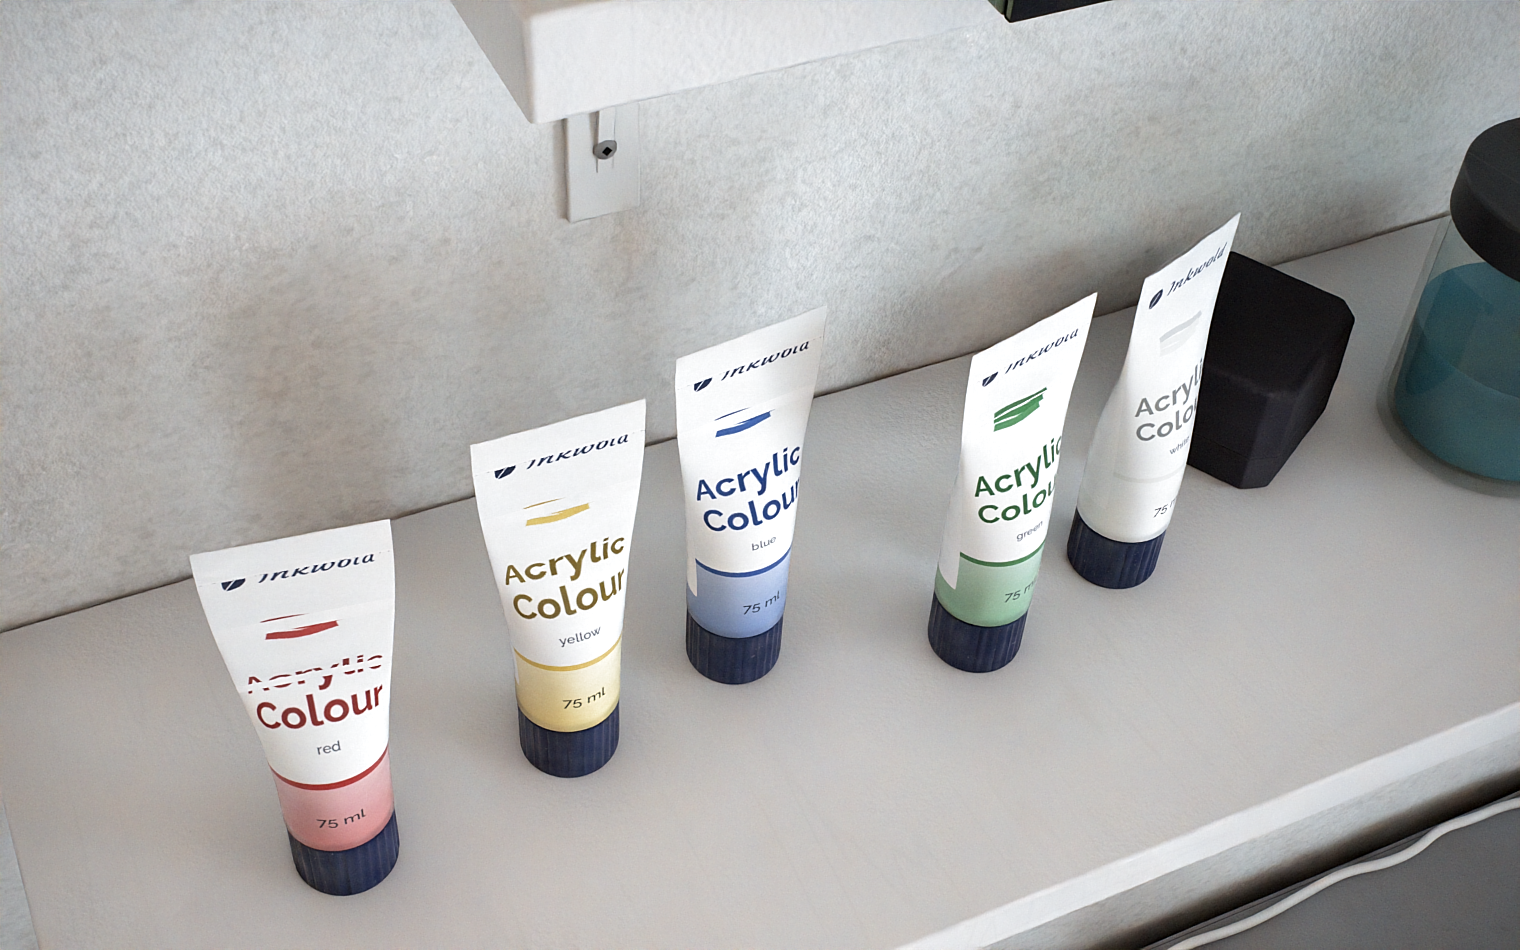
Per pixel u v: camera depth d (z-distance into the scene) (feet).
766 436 1.690
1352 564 2.009
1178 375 1.793
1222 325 2.046
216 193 1.646
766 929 1.678
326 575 1.458
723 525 1.707
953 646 1.868
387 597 1.495
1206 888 3.577
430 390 1.905
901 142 1.951
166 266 1.674
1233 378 1.993
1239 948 3.492
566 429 1.525
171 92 1.563
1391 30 2.158
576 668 1.665
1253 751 1.836
